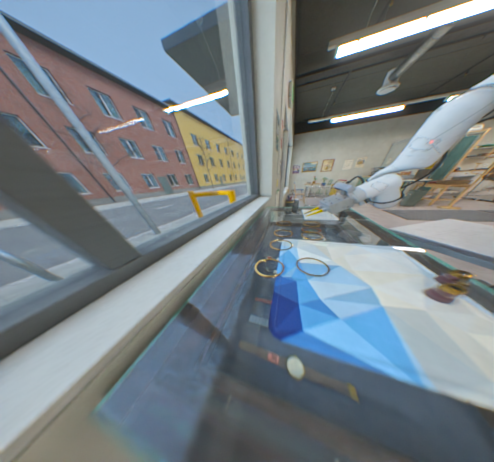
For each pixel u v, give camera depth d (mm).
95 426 140
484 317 168
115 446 162
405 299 199
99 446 146
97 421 141
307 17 1579
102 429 147
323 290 225
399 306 190
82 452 132
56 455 115
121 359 156
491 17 1550
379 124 4200
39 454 106
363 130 4386
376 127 4260
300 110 3842
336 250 337
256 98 810
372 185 403
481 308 179
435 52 2207
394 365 133
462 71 2714
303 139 4981
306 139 4956
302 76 2231
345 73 2512
